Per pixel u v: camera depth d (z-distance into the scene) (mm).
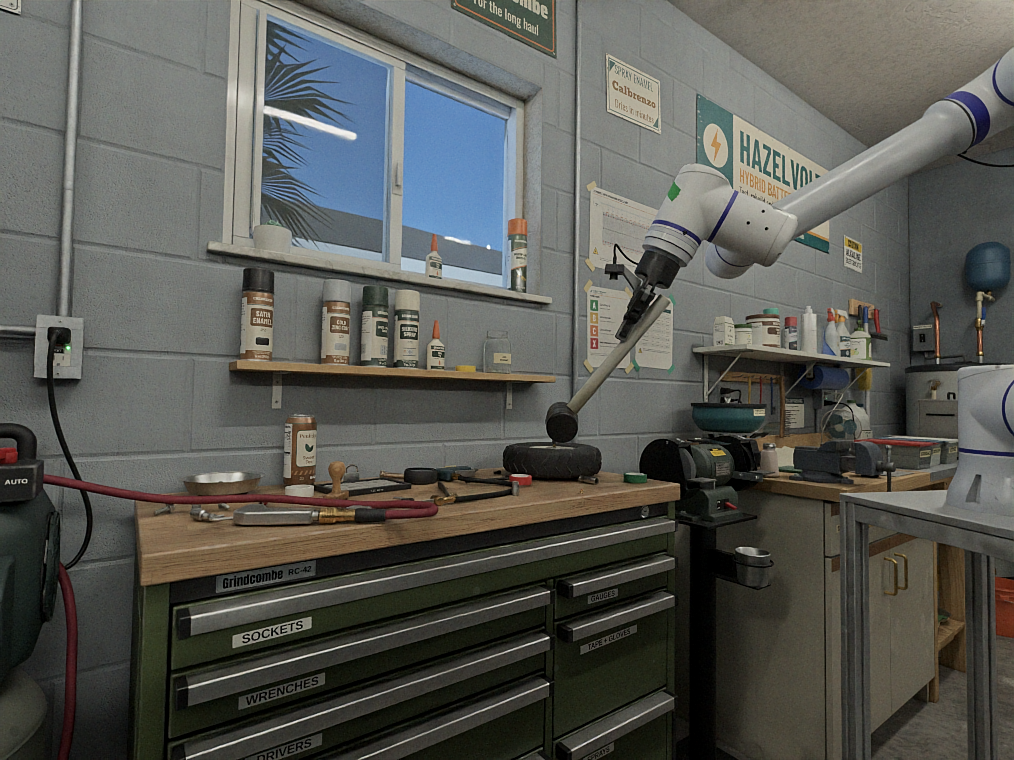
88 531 924
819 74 2559
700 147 2203
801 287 2714
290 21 1345
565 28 1769
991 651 1241
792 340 2322
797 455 1677
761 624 1675
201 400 1119
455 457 1483
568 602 1074
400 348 1313
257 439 1182
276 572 749
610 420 1856
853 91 2694
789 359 2403
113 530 1027
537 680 1005
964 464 1067
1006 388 971
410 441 1403
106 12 1038
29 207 965
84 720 995
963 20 2187
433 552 896
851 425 2535
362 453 1325
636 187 1966
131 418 1048
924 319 3566
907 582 1768
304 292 1250
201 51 1136
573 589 1036
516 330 1620
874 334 3105
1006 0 2077
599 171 1853
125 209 1049
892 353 3429
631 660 1181
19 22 963
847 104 2811
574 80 1788
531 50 1679
